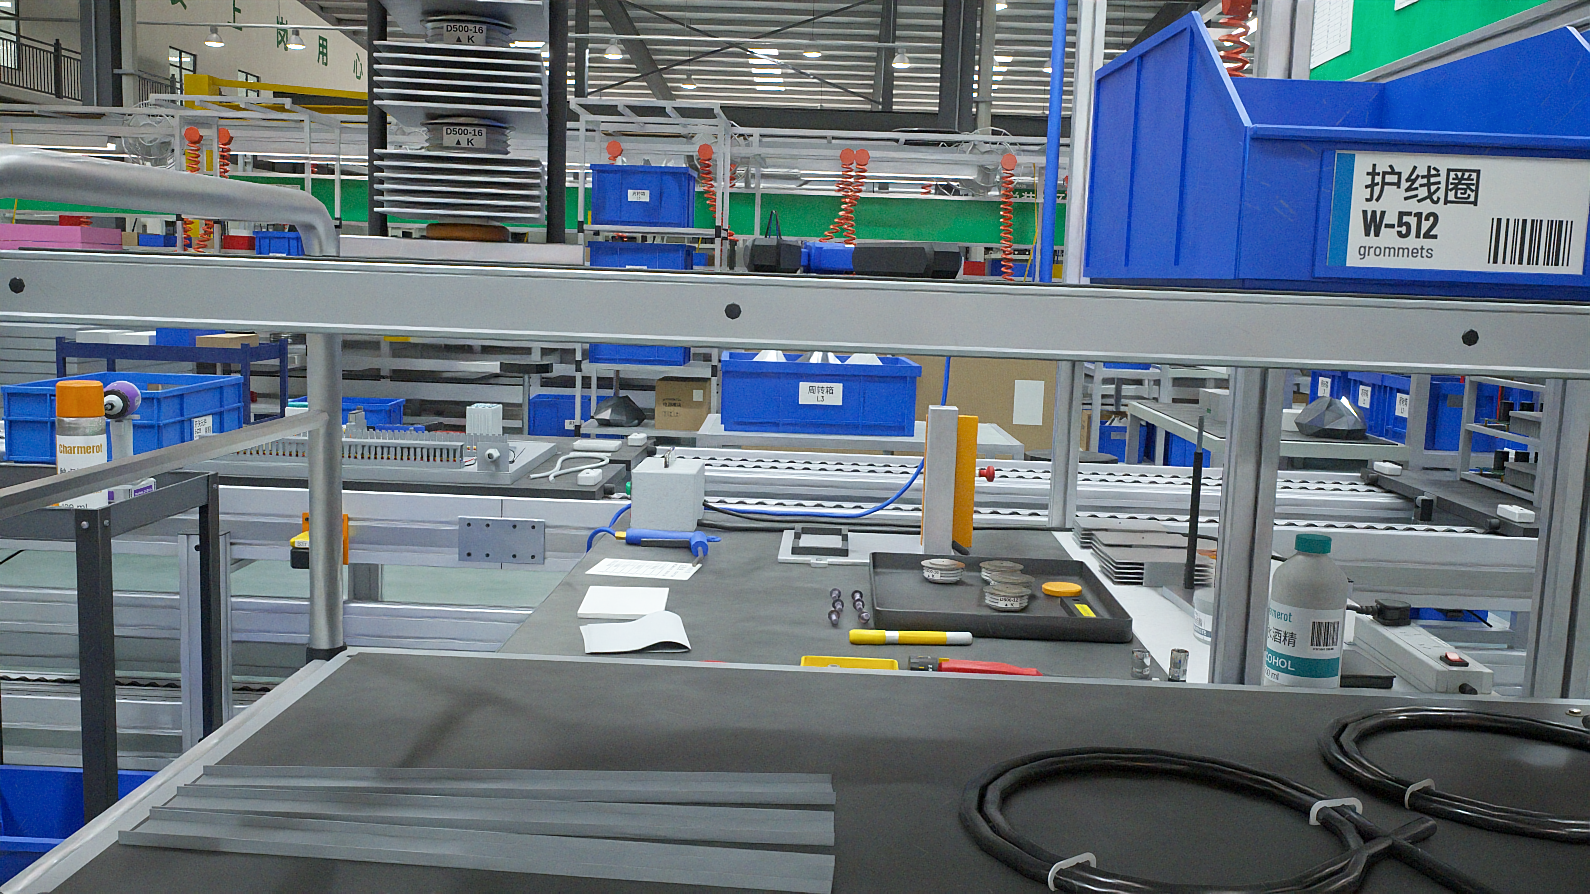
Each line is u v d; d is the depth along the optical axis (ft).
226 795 2.769
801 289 2.085
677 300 2.093
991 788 2.882
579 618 5.377
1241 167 2.198
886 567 6.387
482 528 8.428
